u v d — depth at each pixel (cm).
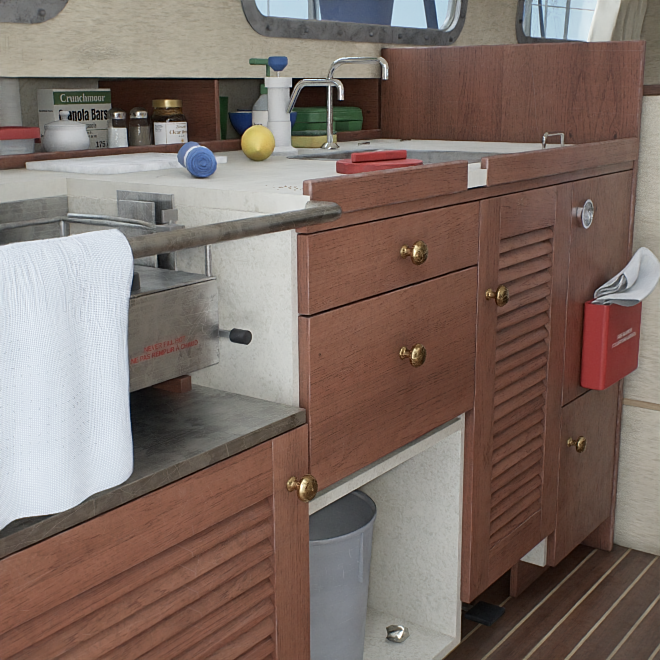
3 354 79.0
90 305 85.4
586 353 196.1
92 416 87.3
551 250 179.9
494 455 172.7
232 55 196.1
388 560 177.7
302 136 206.3
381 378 137.9
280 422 120.1
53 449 82.6
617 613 201.3
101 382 87.2
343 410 131.3
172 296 115.2
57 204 140.7
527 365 179.2
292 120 216.8
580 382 198.3
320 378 126.1
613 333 195.9
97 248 85.3
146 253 91.0
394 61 235.1
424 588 174.3
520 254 170.4
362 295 131.3
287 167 158.9
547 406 187.3
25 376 80.4
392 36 238.8
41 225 139.0
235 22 194.6
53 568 94.6
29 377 80.6
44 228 139.5
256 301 125.3
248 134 169.9
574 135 213.3
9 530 90.6
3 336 78.8
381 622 177.4
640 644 190.2
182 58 185.4
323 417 127.8
